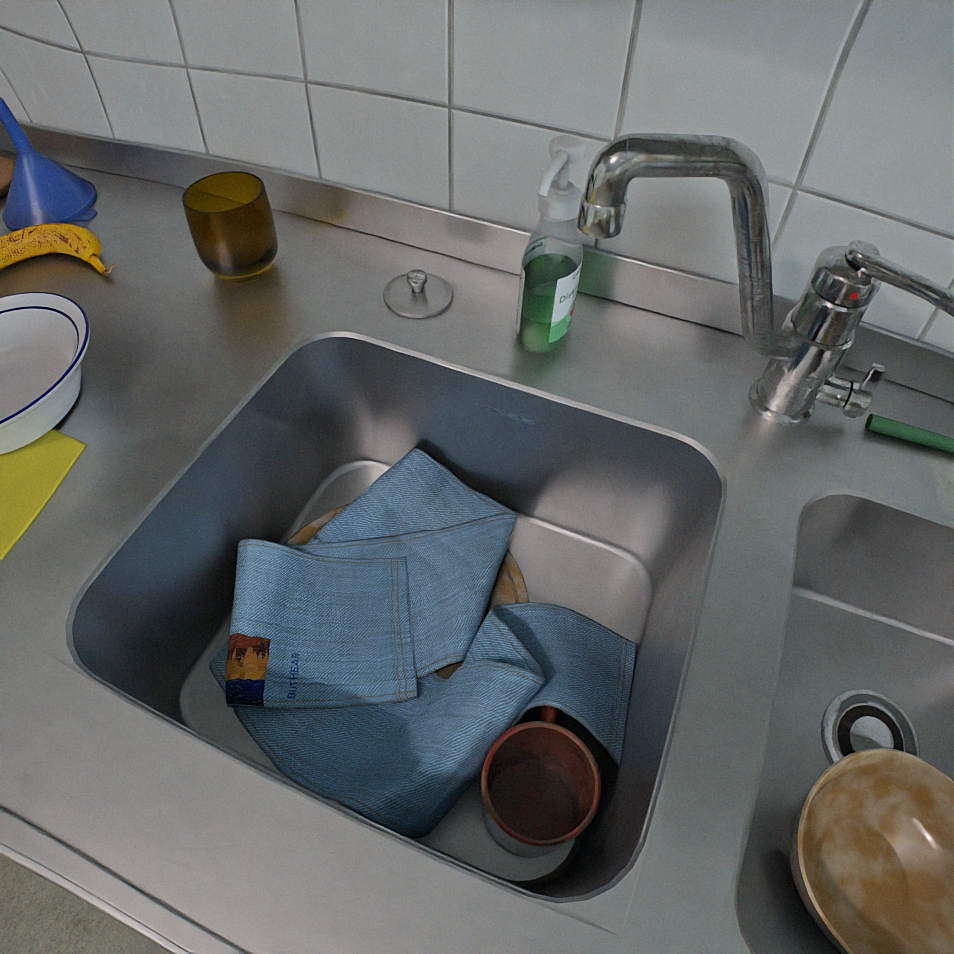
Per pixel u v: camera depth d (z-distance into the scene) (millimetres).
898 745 504
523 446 614
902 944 413
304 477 666
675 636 471
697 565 491
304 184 682
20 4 651
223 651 550
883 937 414
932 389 567
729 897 328
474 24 501
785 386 520
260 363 571
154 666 521
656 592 620
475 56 521
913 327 539
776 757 501
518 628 582
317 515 679
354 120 608
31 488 478
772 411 542
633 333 611
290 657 551
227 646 553
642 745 439
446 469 670
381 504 643
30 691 383
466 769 460
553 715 478
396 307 616
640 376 575
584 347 597
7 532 453
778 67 438
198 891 321
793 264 546
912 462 522
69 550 448
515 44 502
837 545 546
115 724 375
